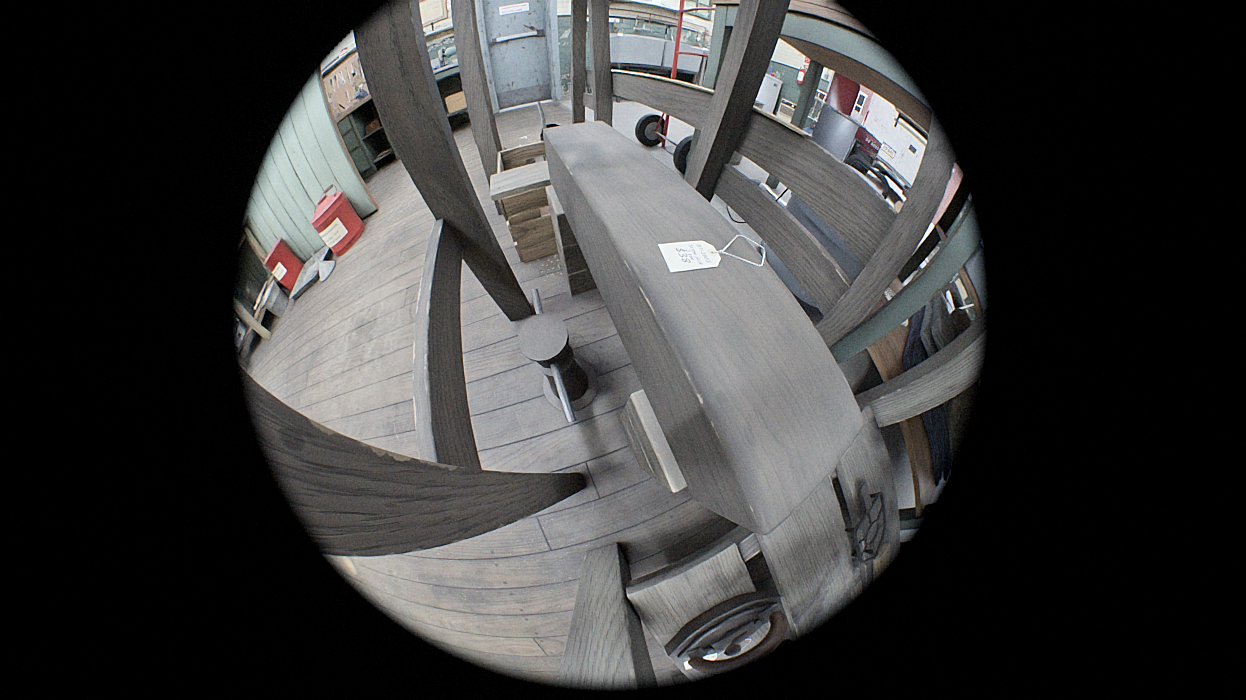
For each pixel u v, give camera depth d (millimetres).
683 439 166
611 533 339
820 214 239
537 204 560
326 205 574
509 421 460
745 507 91
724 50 416
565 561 298
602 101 654
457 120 1997
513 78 1973
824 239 404
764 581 225
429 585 184
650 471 289
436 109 142
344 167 635
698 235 195
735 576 148
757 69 187
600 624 100
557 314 610
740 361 133
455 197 246
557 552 309
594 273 307
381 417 415
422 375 150
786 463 97
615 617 110
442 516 54
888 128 1260
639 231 194
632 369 535
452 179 222
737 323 148
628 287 188
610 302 268
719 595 133
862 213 174
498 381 508
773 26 113
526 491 143
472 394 486
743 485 95
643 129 1149
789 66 1841
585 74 748
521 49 1667
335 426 356
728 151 337
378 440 379
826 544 137
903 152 1211
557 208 424
